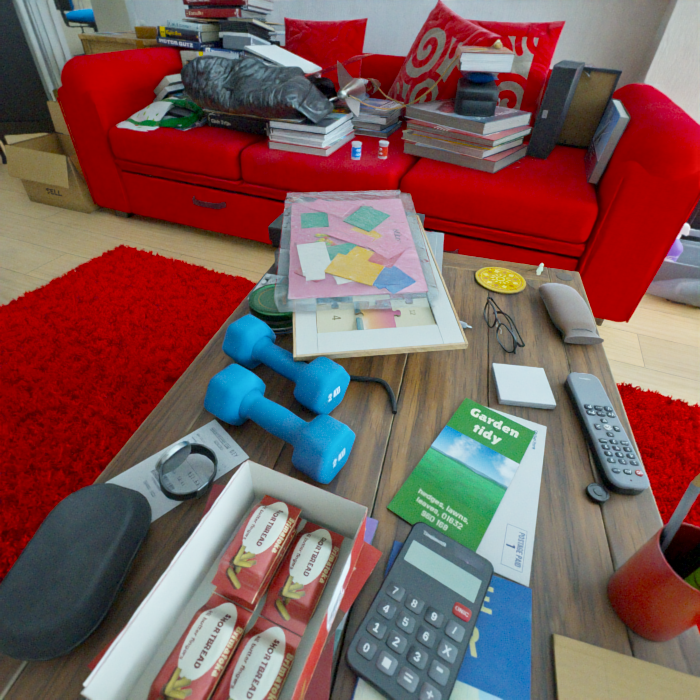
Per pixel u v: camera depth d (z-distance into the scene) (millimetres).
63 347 1257
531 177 1391
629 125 1270
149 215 1908
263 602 372
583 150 1690
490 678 345
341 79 1544
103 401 1107
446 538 422
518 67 1673
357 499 475
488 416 573
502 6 1927
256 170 1552
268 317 669
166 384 1153
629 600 376
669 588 337
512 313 771
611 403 604
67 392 1133
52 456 964
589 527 460
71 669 349
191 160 1629
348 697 342
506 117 1397
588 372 653
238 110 1474
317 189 1509
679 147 1095
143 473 490
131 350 1270
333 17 2193
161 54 1921
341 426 469
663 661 368
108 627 373
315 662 332
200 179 1693
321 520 419
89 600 349
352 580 390
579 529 458
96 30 5396
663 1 1737
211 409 520
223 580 361
